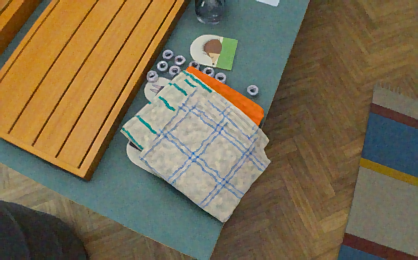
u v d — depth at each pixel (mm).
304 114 1387
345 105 1403
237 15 631
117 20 593
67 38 579
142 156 461
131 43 574
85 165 494
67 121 520
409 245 1183
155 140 468
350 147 1334
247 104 526
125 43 575
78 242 1131
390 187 1266
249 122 487
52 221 1049
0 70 589
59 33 584
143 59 562
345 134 1355
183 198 505
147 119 499
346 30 1549
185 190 458
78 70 558
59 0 617
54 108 532
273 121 1375
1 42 589
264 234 1212
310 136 1351
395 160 1306
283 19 629
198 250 478
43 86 544
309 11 1588
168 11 601
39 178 515
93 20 594
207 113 483
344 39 1529
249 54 599
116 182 514
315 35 1535
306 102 1407
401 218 1221
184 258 1181
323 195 1263
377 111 1386
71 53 567
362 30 1551
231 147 470
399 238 1193
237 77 581
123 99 534
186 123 481
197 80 533
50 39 579
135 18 594
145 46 571
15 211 839
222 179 463
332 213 1238
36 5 639
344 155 1322
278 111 1391
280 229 1218
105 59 562
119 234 1210
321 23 1562
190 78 535
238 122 481
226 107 486
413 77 1459
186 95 513
